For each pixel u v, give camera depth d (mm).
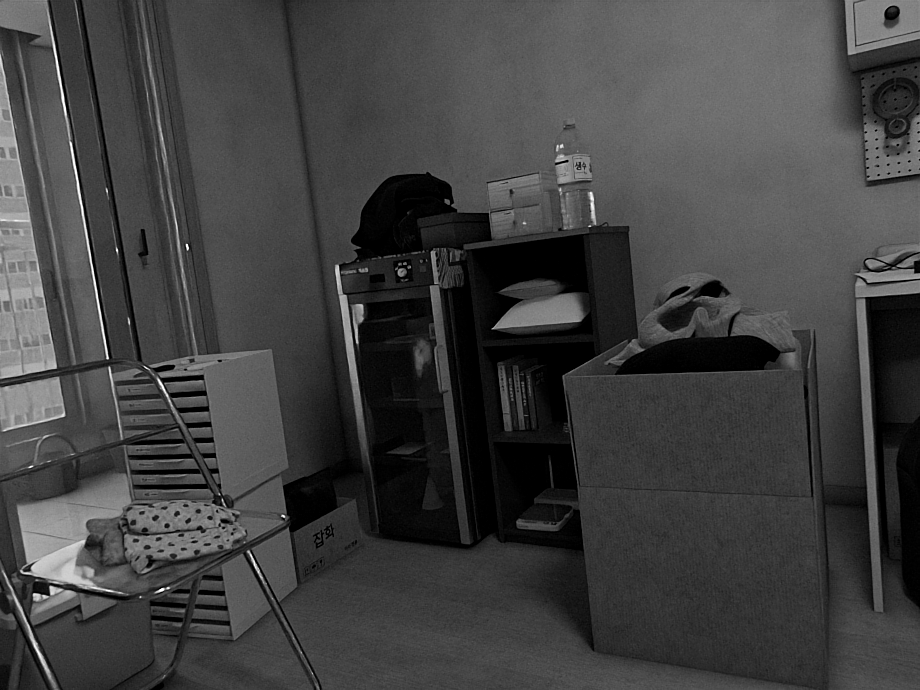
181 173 2568
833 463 2207
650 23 2294
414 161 2848
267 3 2986
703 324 1479
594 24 2389
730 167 2233
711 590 1410
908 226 2011
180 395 1932
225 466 1796
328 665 1630
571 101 2471
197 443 1786
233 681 1610
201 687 1601
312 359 3117
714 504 1382
